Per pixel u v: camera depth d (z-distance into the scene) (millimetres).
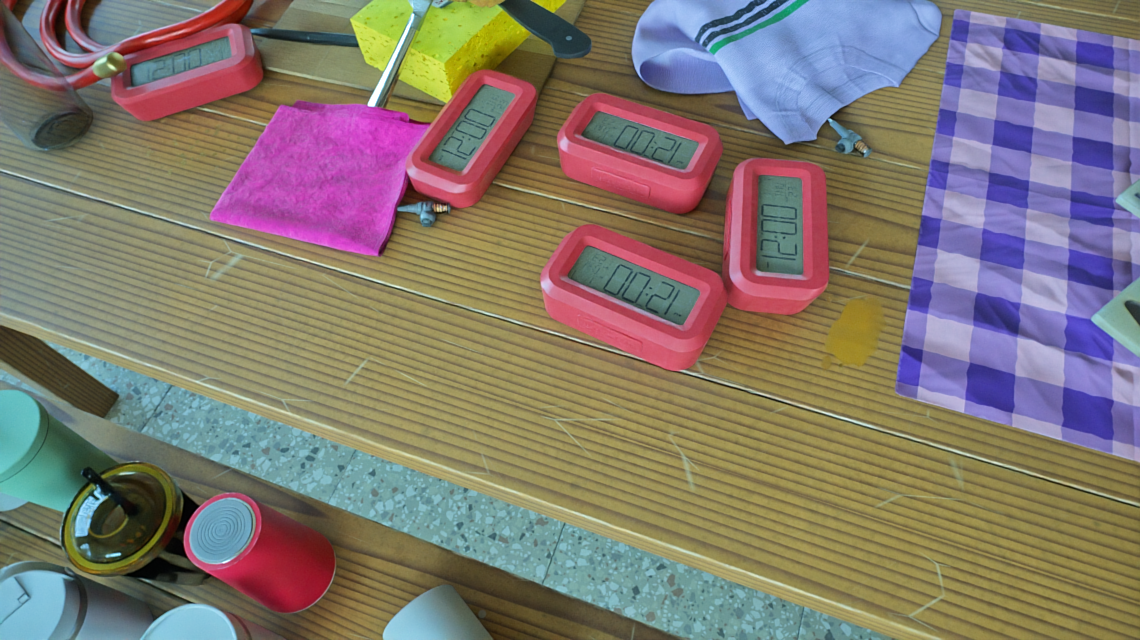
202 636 592
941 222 586
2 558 780
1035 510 470
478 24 653
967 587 449
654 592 1160
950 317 542
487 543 1211
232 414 1352
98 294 591
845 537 467
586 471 497
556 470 499
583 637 714
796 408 513
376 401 531
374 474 1280
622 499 486
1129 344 517
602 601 1157
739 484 488
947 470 486
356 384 539
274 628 732
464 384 535
